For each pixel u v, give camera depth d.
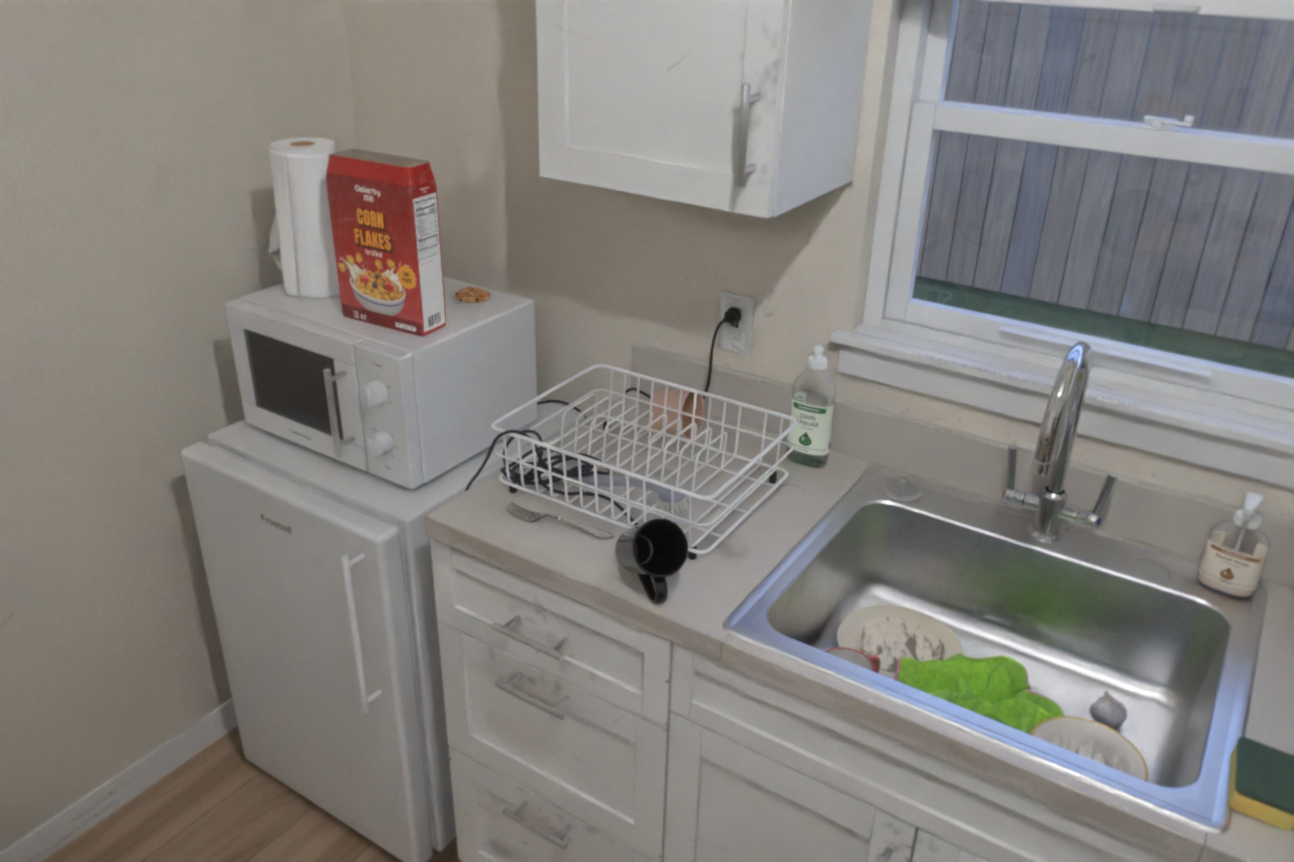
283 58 2.078
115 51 1.790
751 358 1.922
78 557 1.987
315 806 2.238
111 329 1.920
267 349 1.885
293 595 1.904
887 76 1.607
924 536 1.685
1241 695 1.288
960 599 1.685
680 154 1.495
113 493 2.014
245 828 2.180
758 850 1.503
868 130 1.635
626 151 1.545
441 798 2.043
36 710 1.998
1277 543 1.496
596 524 1.619
